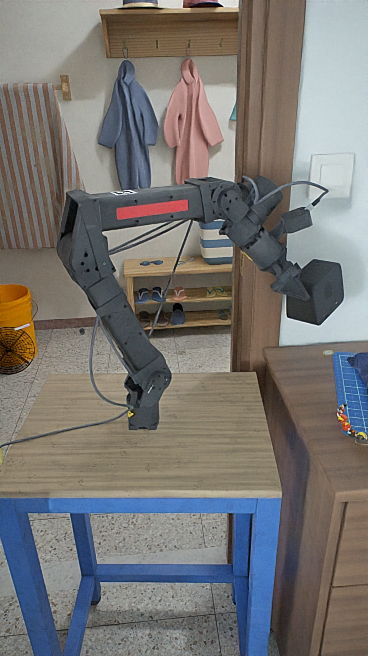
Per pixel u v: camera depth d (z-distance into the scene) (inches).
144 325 111.59
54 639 37.56
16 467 30.93
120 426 34.51
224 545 60.86
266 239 32.05
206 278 118.39
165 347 110.14
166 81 97.75
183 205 28.53
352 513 28.71
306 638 35.76
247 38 32.94
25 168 99.20
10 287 107.54
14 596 55.47
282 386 36.70
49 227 105.15
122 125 98.77
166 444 32.55
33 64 94.46
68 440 33.25
